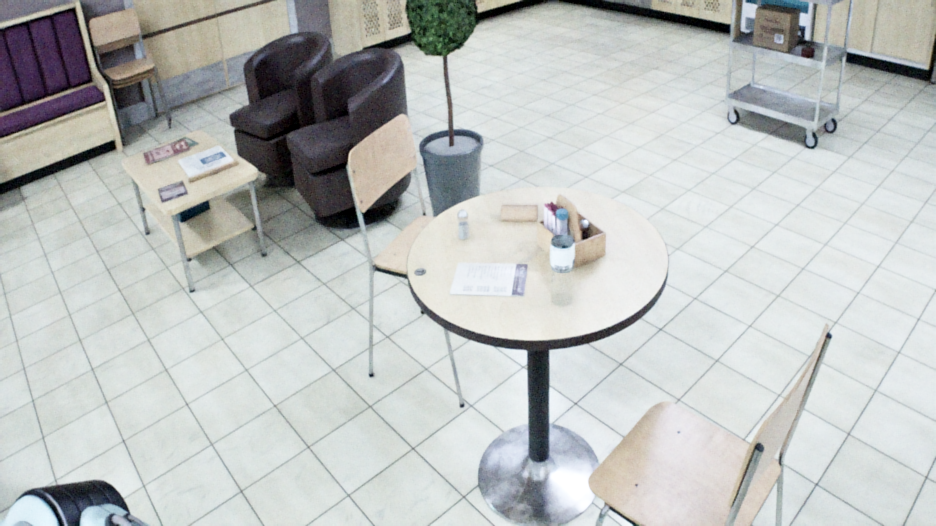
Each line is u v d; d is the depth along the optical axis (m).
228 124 5.739
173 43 6.131
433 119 5.330
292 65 4.696
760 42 4.539
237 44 6.575
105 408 2.804
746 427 2.436
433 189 3.626
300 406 2.742
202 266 3.748
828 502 2.119
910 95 5.170
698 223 3.690
